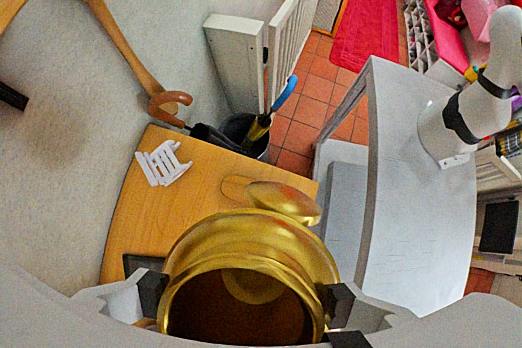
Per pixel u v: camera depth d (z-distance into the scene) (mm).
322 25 1364
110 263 402
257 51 563
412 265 365
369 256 372
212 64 675
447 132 335
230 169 445
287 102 1318
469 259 357
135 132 433
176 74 502
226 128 913
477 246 1005
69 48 177
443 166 396
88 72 237
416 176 401
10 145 130
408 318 51
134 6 253
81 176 299
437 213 385
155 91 415
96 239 375
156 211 428
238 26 491
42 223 211
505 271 625
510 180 493
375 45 1429
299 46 1198
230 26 491
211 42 569
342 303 72
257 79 709
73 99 229
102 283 390
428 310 339
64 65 184
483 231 661
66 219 273
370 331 62
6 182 131
